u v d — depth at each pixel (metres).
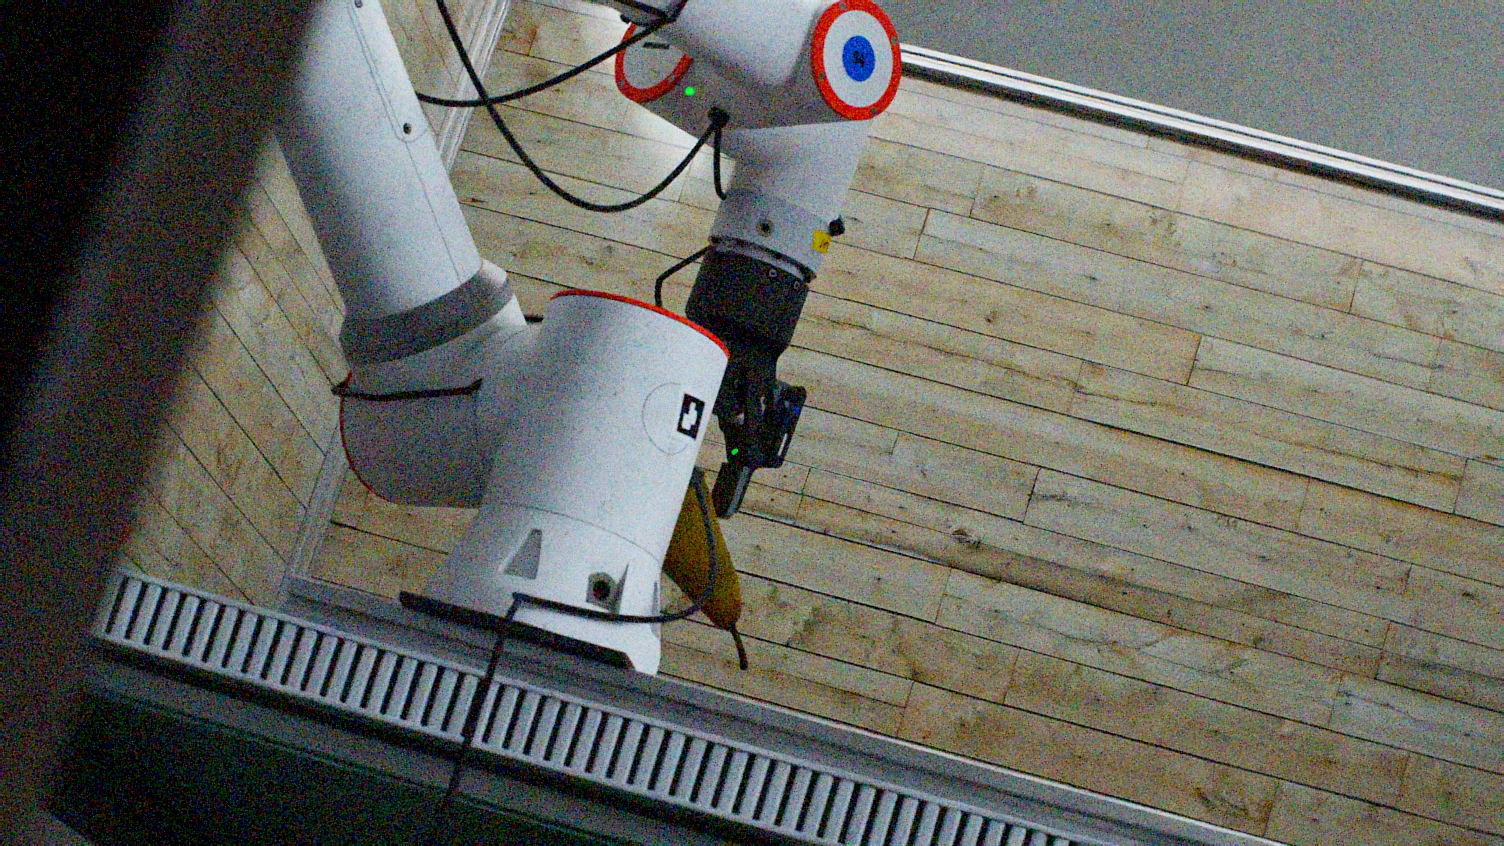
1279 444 3.270
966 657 3.241
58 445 0.366
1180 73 4.075
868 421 3.322
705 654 3.270
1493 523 3.223
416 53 3.310
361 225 2.172
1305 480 3.257
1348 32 4.065
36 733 0.380
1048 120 3.396
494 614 2.052
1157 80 4.075
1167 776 3.186
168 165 0.377
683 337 2.124
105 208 0.367
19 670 0.371
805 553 3.290
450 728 2.005
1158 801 3.179
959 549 3.274
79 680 0.388
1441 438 3.254
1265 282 3.321
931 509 3.289
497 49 3.485
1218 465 3.271
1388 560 3.224
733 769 1.979
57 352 0.363
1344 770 3.168
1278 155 3.342
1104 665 3.224
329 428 3.343
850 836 1.960
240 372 3.058
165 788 2.833
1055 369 3.318
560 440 2.099
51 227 0.366
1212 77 4.068
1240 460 3.270
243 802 2.762
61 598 0.377
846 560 3.283
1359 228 3.327
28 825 0.383
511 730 2.004
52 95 0.371
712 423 3.339
